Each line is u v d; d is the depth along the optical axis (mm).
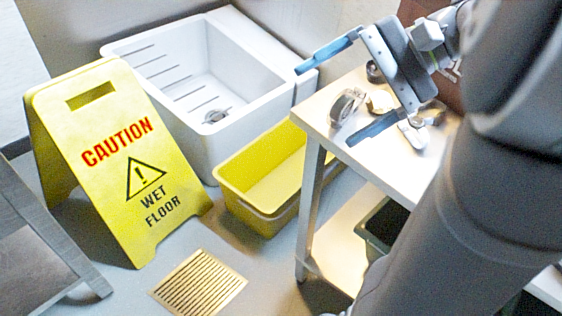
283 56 1385
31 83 907
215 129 1083
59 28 899
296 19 1339
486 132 119
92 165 787
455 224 155
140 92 848
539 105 98
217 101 1418
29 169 967
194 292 1045
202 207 1169
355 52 1341
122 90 803
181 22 1223
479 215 148
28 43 849
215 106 1402
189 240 1120
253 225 1219
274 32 1414
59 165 858
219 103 1419
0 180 518
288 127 1351
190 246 1112
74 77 696
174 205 1056
